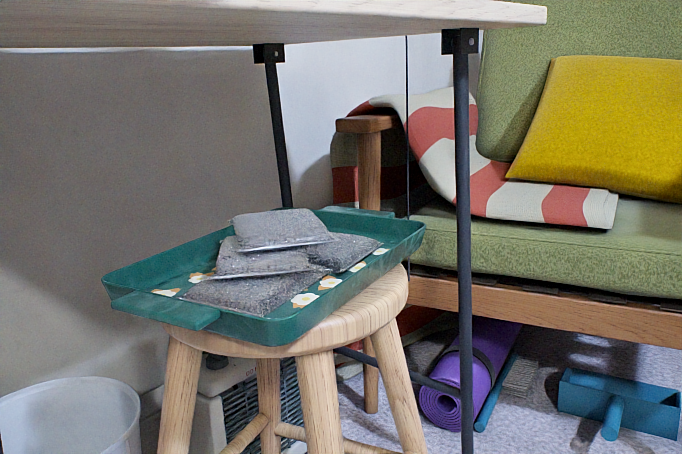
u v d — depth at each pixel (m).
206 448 0.844
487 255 0.934
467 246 0.778
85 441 0.807
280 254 0.541
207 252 0.656
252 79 1.042
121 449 0.663
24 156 0.765
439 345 1.372
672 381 1.182
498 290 0.960
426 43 1.456
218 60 0.980
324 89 1.192
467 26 0.654
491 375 1.100
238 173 1.050
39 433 0.783
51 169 0.794
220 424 0.827
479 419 1.048
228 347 0.493
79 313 0.856
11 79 0.739
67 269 0.832
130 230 0.900
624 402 1.031
